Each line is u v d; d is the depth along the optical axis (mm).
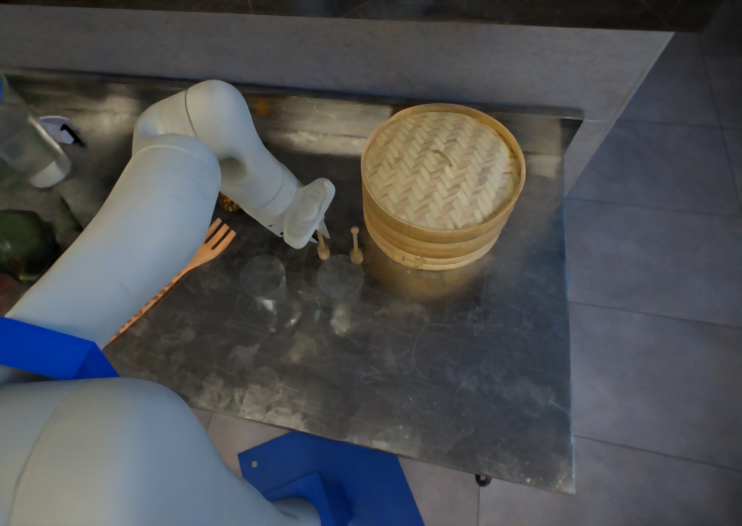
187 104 376
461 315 717
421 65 763
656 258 1617
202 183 314
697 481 1287
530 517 1289
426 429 643
